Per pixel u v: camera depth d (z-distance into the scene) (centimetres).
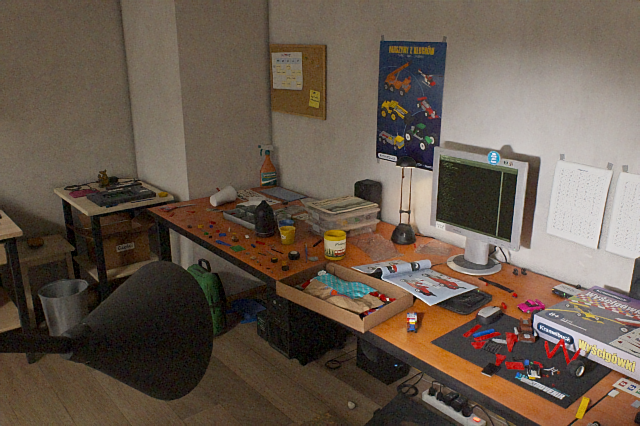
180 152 333.2
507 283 221.0
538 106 219.4
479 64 236.0
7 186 342.7
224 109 337.4
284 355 295.7
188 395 276.1
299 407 267.2
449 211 237.5
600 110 201.6
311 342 300.0
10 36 325.6
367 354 290.6
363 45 285.4
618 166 200.5
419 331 185.6
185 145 327.0
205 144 334.9
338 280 217.1
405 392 277.1
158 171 363.4
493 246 248.1
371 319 186.2
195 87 322.6
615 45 193.6
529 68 219.2
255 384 284.7
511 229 216.7
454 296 207.5
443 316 195.4
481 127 241.1
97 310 63.2
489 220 223.4
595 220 208.7
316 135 328.2
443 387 281.9
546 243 228.0
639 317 179.7
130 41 358.0
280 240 267.4
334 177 323.0
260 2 336.0
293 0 320.8
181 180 339.5
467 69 240.9
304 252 252.7
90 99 361.2
